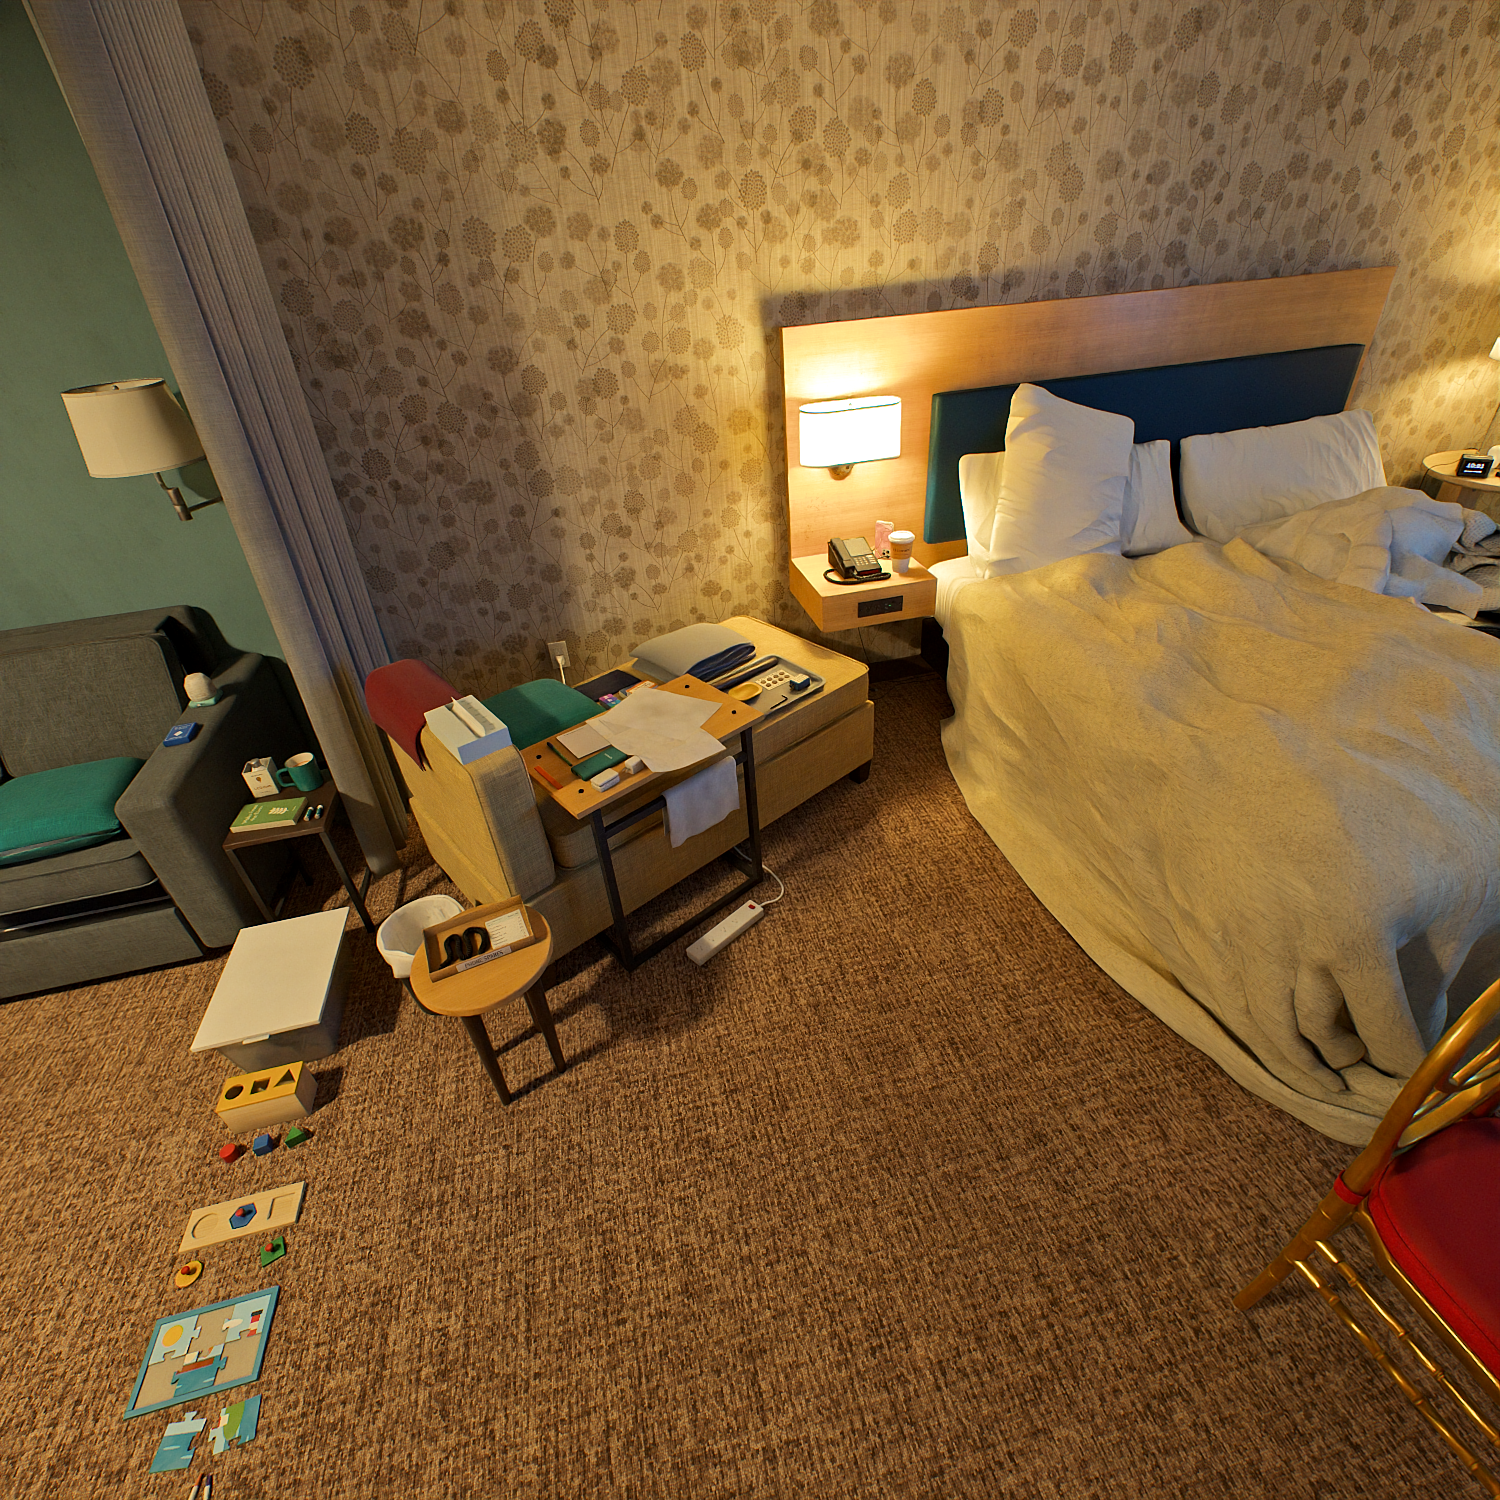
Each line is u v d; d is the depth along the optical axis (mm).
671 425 2757
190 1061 2091
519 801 1875
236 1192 1786
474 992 1678
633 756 1989
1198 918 1846
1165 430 3120
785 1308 1524
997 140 2529
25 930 2302
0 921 2267
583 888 2134
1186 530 3057
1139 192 2719
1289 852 1612
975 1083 1892
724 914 2414
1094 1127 1783
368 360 2436
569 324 2515
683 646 2657
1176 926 1978
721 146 2361
